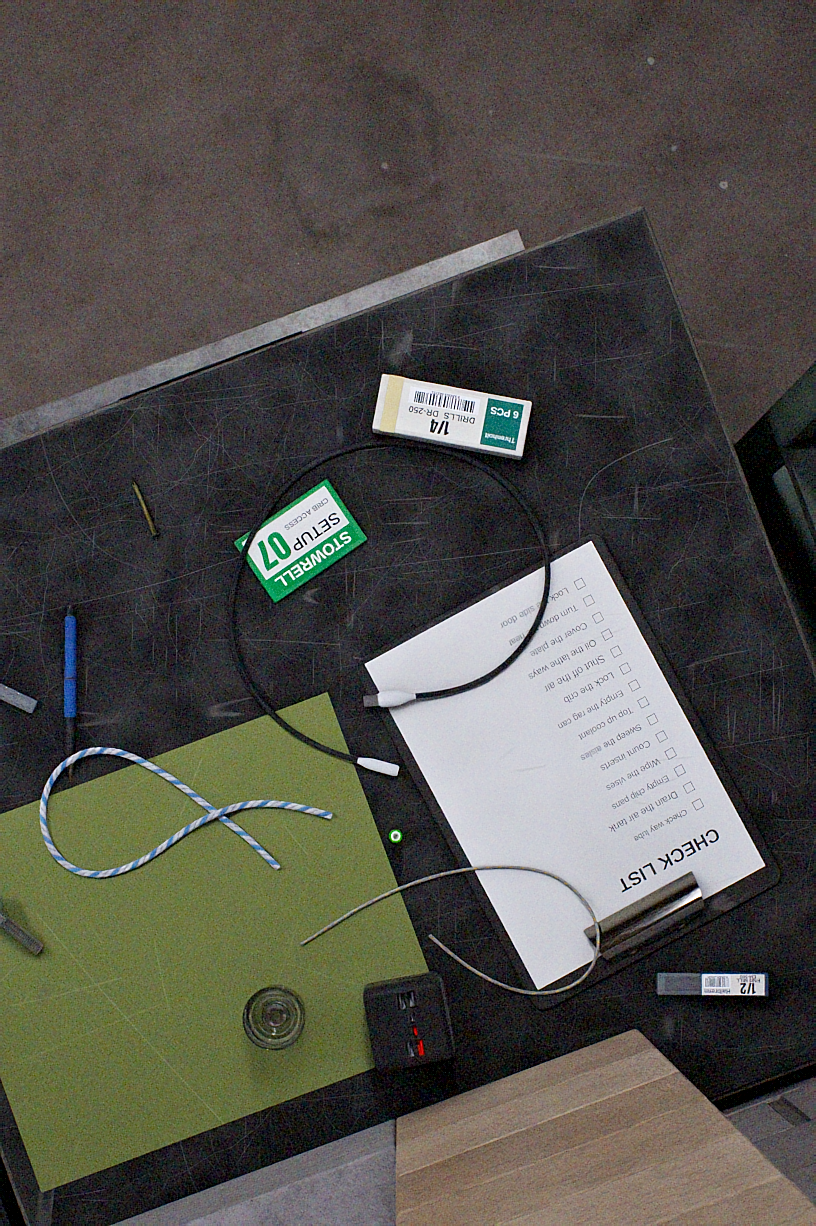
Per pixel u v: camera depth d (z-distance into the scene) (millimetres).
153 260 3685
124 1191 2641
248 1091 2644
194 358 2727
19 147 3691
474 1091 2600
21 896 2651
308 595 2663
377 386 2671
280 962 2648
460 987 2648
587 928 2645
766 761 2656
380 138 3691
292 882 2651
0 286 3684
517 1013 2647
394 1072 2645
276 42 3696
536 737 2653
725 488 2666
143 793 2655
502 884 2648
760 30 3696
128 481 2667
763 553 2664
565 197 3688
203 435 2669
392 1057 2570
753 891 2648
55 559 2665
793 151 3690
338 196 3688
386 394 2640
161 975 2648
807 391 2473
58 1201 2641
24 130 3692
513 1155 2096
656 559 2664
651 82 3693
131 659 2661
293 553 2661
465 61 3695
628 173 3689
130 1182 2642
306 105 3693
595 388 2670
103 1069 2645
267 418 2670
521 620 2657
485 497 2666
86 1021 2647
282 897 2651
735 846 2649
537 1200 1850
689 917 2638
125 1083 2644
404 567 2664
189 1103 2643
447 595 2663
